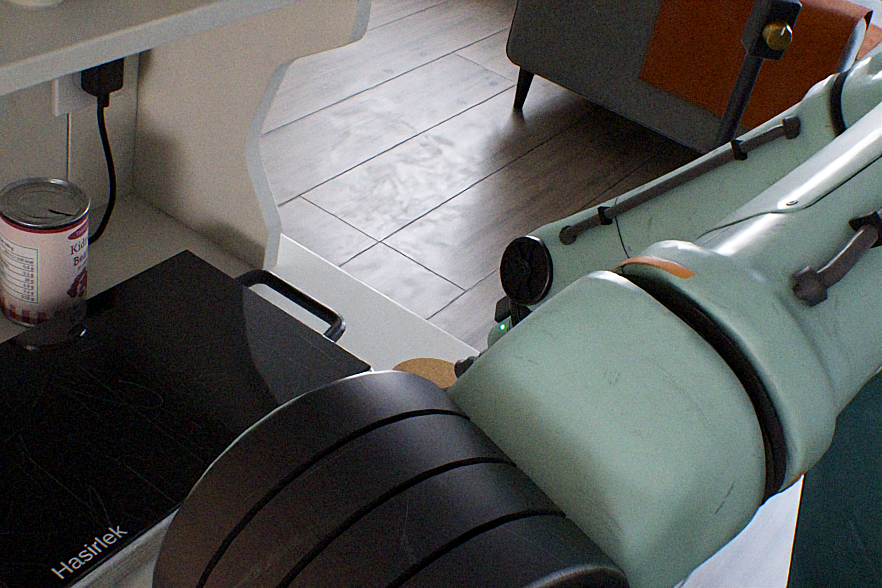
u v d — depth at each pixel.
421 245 2.667
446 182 2.921
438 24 3.723
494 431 0.372
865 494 1.179
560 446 0.359
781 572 2.046
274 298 1.112
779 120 0.663
